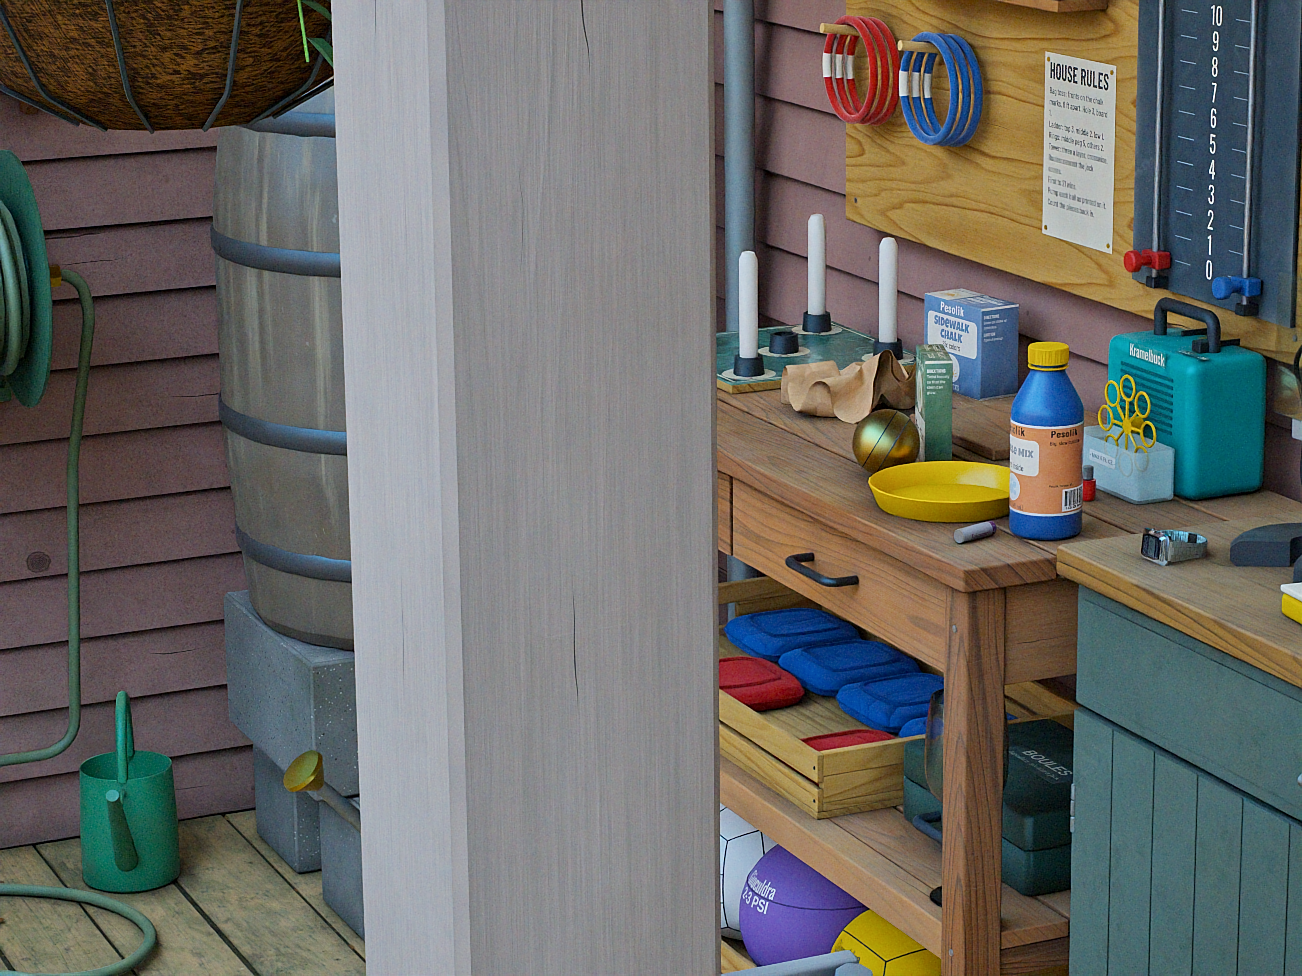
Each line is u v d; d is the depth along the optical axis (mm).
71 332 4824
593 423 1540
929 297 3971
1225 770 2957
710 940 1629
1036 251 3872
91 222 4793
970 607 3244
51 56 1980
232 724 5064
